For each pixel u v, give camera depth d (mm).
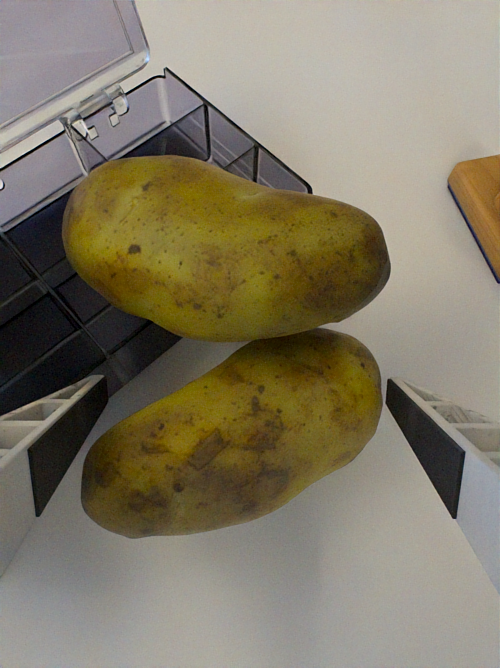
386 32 283
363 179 239
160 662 158
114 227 131
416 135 251
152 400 192
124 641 160
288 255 118
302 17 287
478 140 251
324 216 123
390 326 207
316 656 159
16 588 165
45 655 158
